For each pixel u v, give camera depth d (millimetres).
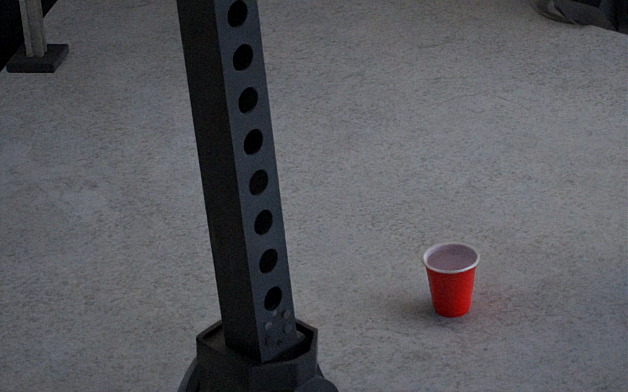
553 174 1772
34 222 1756
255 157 1038
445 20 2130
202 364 1122
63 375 1513
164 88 2012
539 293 1579
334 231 1701
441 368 1486
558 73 1979
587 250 1638
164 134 1909
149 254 1686
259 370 1090
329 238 1690
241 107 1050
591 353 1489
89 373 1513
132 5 2239
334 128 1894
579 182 1754
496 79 1976
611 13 1277
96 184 1818
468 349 1508
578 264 1617
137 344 1549
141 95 2000
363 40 2093
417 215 1718
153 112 1959
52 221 1755
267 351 1097
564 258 1629
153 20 2191
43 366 1527
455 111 1911
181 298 1612
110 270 1664
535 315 1547
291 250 1675
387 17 2149
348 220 1718
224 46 992
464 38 2080
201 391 1134
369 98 1953
